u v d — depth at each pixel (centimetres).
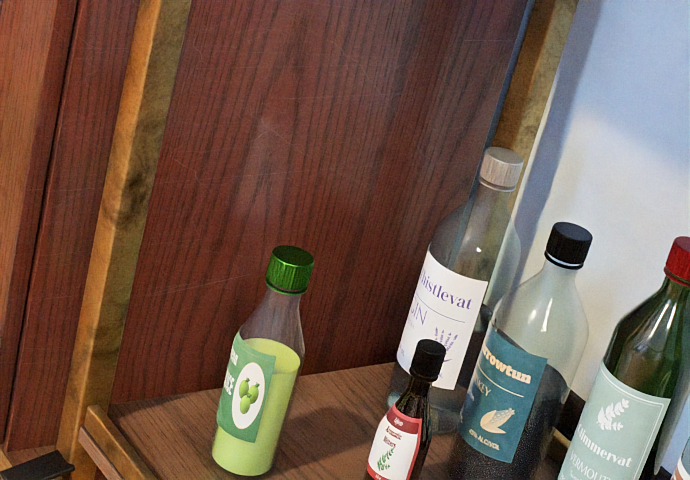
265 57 130.4
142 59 113.0
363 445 135.0
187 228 135.0
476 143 150.9
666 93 135.2
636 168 138.8
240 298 143.0
